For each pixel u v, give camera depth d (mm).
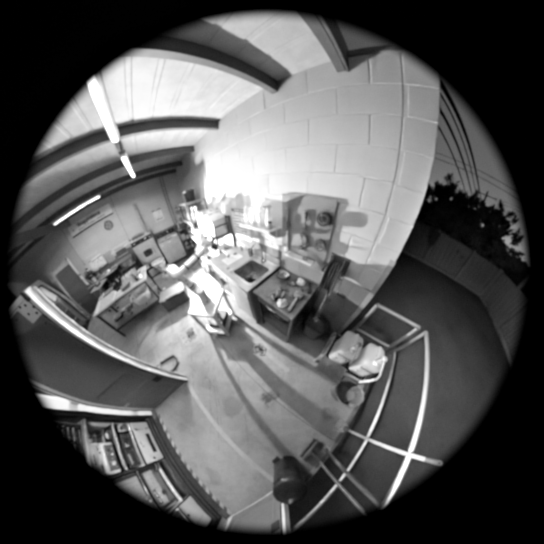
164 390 875
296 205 1039
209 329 1732
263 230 1273
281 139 743
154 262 2811
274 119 638
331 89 270
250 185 1280
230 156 1187
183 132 926
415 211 432
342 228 885
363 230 770
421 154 229
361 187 618
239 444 637
